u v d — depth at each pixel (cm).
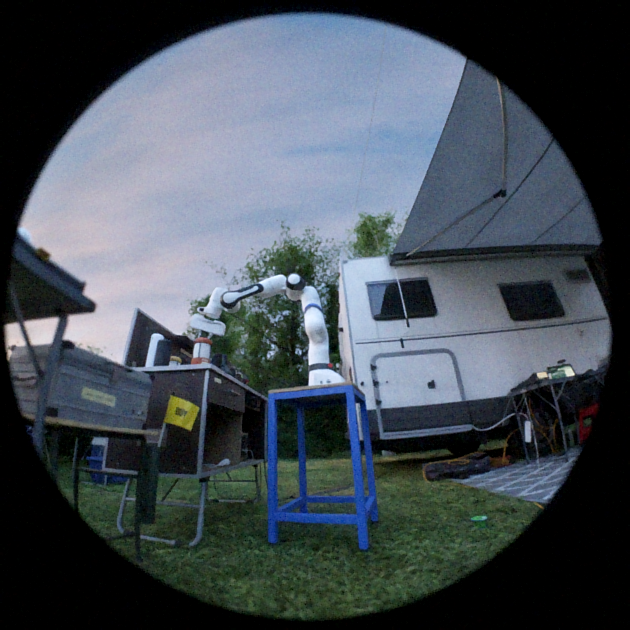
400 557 77.4
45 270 44.9
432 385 271.8
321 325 138.2
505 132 156.2
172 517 129.1
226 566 75.3
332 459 567.0
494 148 178.5
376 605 48.7
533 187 216.1
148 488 81.7
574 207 239.8
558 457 200.2
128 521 113.2
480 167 197.9
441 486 183.3
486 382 269.6
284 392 120.3
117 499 157.5
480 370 275.8
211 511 151.1
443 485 188.3
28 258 40.6
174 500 172.2
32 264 41.6
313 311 148.3
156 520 124.4
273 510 100.8
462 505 126.0
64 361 59.8
